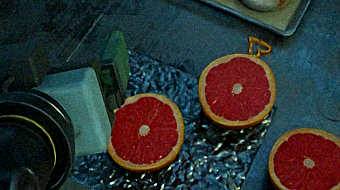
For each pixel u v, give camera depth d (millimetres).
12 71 432
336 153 922
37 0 1136
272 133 1005
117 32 536
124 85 500
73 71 446
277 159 930
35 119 408
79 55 1079
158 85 1049
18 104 399
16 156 373
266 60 1069
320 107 1026
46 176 394
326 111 1022
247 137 1003
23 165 371
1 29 1108
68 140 409
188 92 1042
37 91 423
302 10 1089
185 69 1063
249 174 973
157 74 1059
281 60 1069
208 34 1095
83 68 447
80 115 432
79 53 1081
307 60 1068
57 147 415
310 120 1015
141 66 1067
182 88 1046
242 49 1080
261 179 969
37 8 1127
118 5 1127
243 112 967
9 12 1125
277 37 1090
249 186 964
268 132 1006
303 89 1042
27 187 351
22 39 1097
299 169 916
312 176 908
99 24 1108
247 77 986
